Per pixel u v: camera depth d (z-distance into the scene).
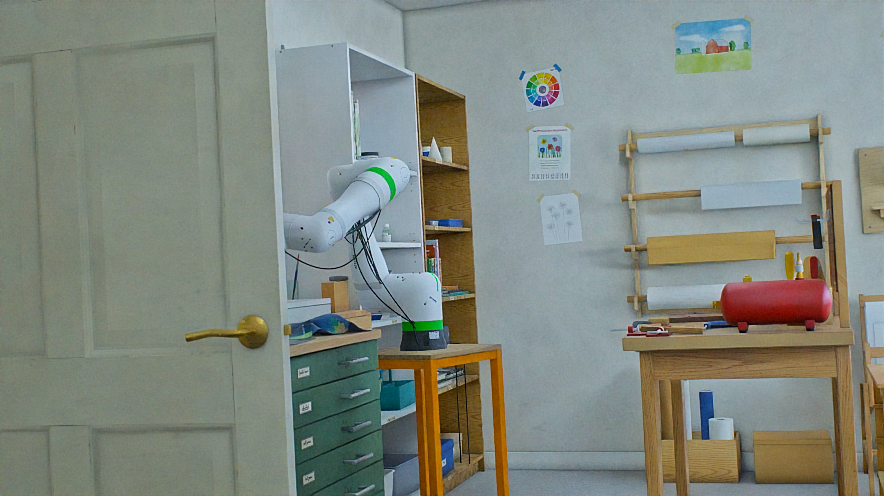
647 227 5.643
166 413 2.285
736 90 5.512
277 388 2.218
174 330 2.285
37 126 2.370
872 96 5.322
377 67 4.825
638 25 5.659
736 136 5.403
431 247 5.369
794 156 5.429
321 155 4.372
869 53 5.327
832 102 5.377
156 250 2.295
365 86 5.156
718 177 5.538
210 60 2.272
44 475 2.372
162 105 2.292
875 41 5.319
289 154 4.414
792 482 5.134
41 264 2.369
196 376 2.266
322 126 4.371
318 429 2.956
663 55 5.620
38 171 2.370
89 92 2.344
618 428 5.686
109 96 2.326
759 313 3.149
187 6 2.275
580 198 5.747
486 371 5.898
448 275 5.891
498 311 5.878
